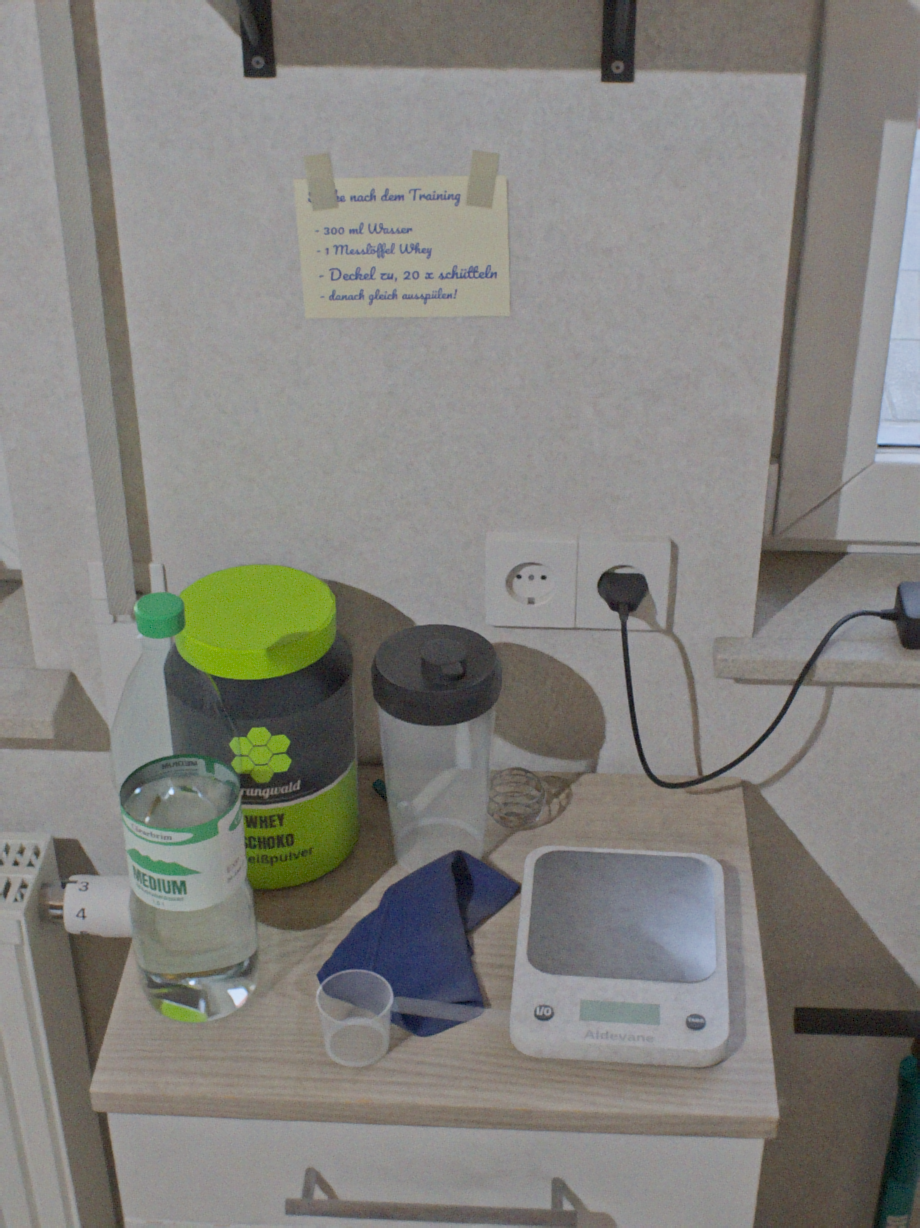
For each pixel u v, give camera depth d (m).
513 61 1.244
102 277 1.345
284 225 1.316
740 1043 1.293
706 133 1.264
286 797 1.376
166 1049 1.290
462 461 1.412
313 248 1.324
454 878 1.428
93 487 1.412
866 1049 1.726
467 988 1.325
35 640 1.523
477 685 1.340
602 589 1.442
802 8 1.215
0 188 1.312
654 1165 1.286
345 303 1.345
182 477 1.432
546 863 1.417
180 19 1.240
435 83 1.255
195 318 1.359
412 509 1.437
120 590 1.461
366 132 1.276
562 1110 1.244
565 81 1.250
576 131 1.268
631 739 1.545
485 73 1.250
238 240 1.324
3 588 1.639
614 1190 1.303
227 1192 1.326
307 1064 1.278
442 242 1.316
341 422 1.399
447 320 1.349
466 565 1.462
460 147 1.279
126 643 1.514
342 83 1.259
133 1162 1.314
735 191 1.285
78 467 1.432
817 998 1.694
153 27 1.244
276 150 1.287
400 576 1.471
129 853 1.246
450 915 1.381
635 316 1.340
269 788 1.368
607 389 1.373
